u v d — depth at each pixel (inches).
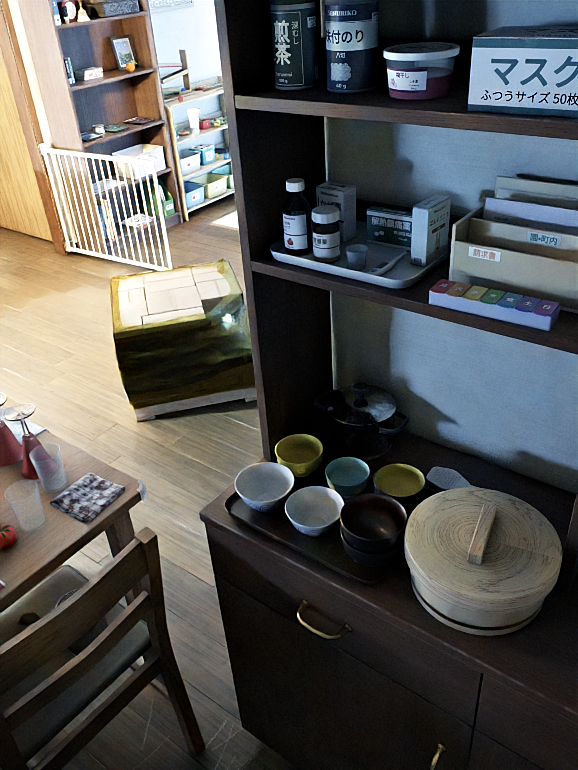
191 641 82.83
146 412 121.20
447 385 55.48
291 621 53.39
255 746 71.52
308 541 50.07
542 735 41.15
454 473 55.01
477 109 34.00
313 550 49.31
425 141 46.52
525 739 42.36
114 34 183.06
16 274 183.00
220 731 73.13
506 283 40.37
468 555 41.98
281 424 57.93
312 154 50.27
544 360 49.01
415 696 47.67
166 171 197.58
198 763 70.43
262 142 45.42
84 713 75.89
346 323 58.95
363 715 53.58
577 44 30.19
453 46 36.85
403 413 59.96
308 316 56.36
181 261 182.99
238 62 41.51
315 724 59.67
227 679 78.24
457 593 40.49
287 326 54.28
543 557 42.24
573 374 48.15
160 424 120.99
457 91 38.49
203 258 183.75
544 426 51.70
